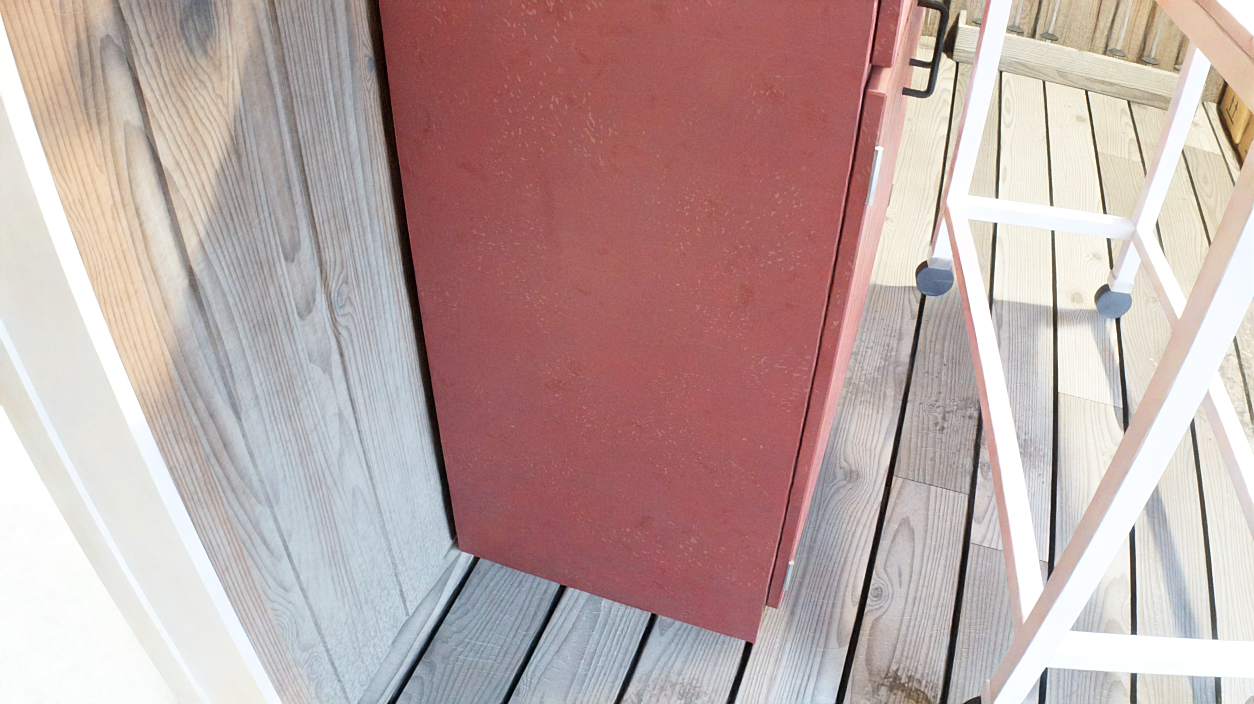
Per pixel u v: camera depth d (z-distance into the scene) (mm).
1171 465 1357
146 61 552
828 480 1347
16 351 623
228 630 786
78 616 1140
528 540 1172
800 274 786
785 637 1147
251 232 704
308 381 832
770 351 848
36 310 574
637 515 1062
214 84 620
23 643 1100
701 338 868
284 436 813
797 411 881
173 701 1055
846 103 677
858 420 1441
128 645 1112
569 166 803
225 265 683
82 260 543
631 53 716
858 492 1329
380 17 804
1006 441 1122
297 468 845
